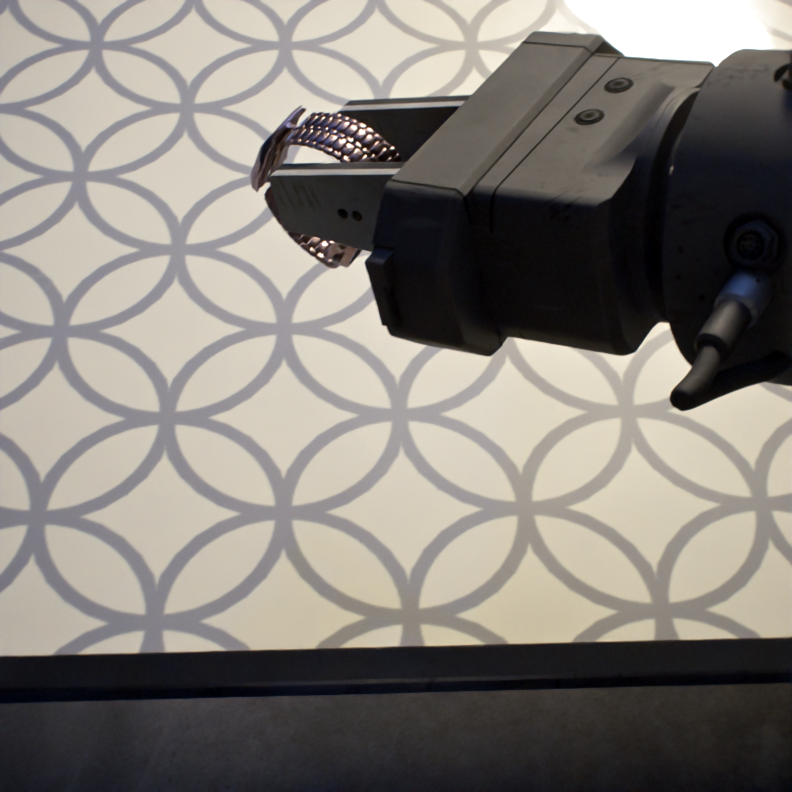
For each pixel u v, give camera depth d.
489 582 0.552
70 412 0.593
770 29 0.760
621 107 0.423
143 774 1.331
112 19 0.744
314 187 0.461
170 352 0.614
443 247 0.401
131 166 0.680
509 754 1.356
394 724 1.370
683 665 0.555
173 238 0.653
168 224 0.658
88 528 0.559
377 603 0.544
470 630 0.539
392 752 1.353
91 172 0.677
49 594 0.541
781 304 0.370
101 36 0.736
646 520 0.571
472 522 0.568
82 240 0.650
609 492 0.579
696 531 0.569
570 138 0.416
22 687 0.544
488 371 0.614
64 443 0.583
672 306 0.388
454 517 0.569
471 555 0.559
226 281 0.639
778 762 1.361
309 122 0.475
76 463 0.578
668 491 0.580
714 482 0.584
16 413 0.591
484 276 0.418
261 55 0.732
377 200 0.451
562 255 0.398
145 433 0.588
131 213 0.662
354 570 0.553
